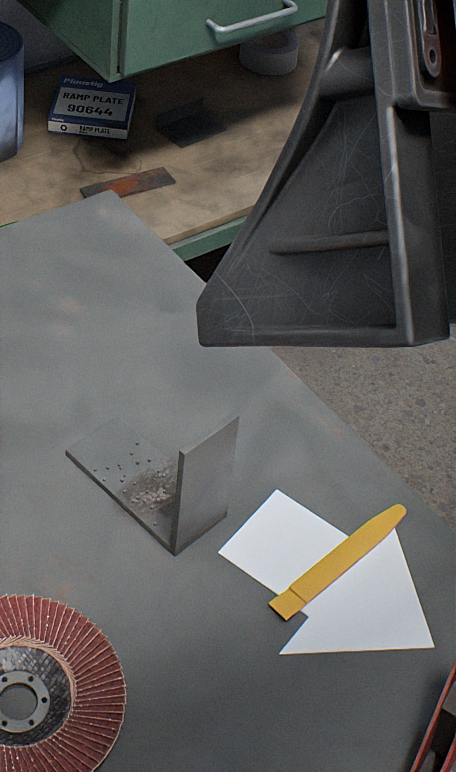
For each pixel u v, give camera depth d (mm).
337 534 828
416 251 295
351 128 319
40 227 1088
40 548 813
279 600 781
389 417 2219
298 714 724
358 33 316
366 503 852
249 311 343
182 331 986
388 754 706
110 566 803
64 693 722
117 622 770
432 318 298
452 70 310
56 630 748
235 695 733
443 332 302
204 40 2045
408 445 2167
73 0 2035
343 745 710
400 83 291
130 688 734
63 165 2418
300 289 331
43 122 2539
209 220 2291
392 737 714
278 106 2617
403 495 858
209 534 826
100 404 919
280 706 728
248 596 788
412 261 293
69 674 728
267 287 338
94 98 2550
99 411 913
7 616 756
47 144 2475
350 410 2230
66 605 763
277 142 2507
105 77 2006
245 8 2061
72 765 682
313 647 759
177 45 2017
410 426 2203
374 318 315
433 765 702
